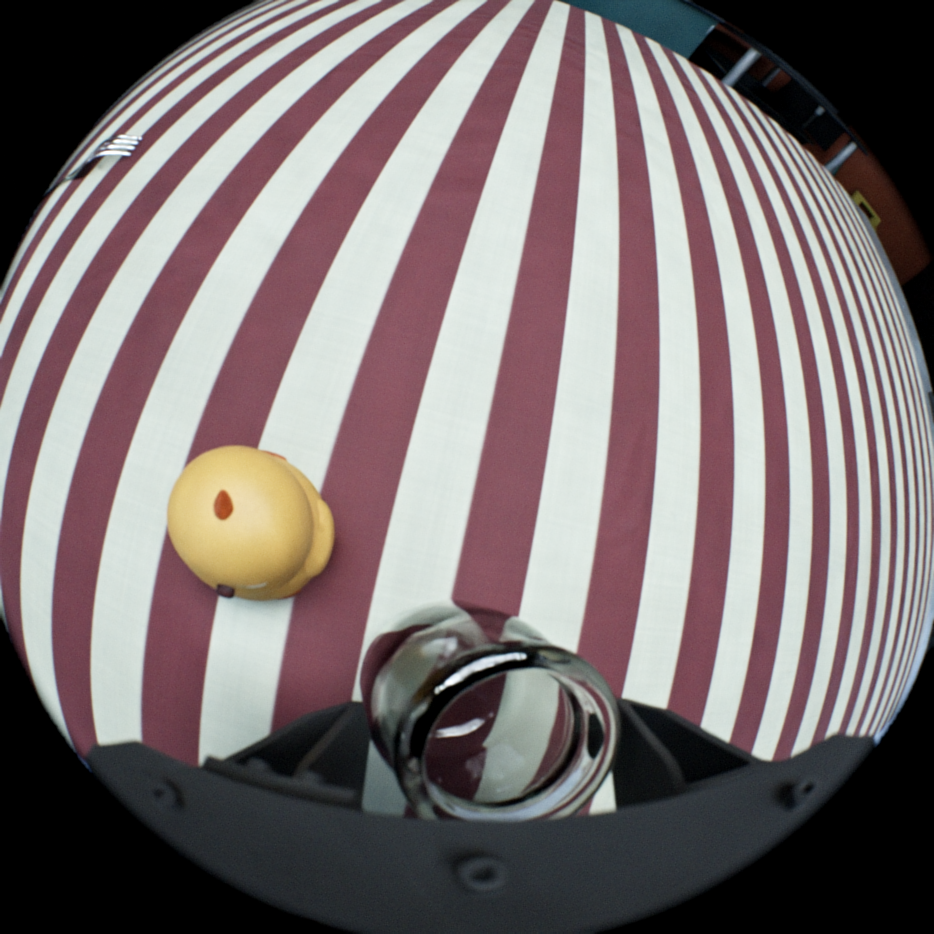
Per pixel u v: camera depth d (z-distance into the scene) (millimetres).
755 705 195
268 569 109
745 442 237
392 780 145
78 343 150
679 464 218
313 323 186
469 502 184
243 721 136
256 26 253
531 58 311
